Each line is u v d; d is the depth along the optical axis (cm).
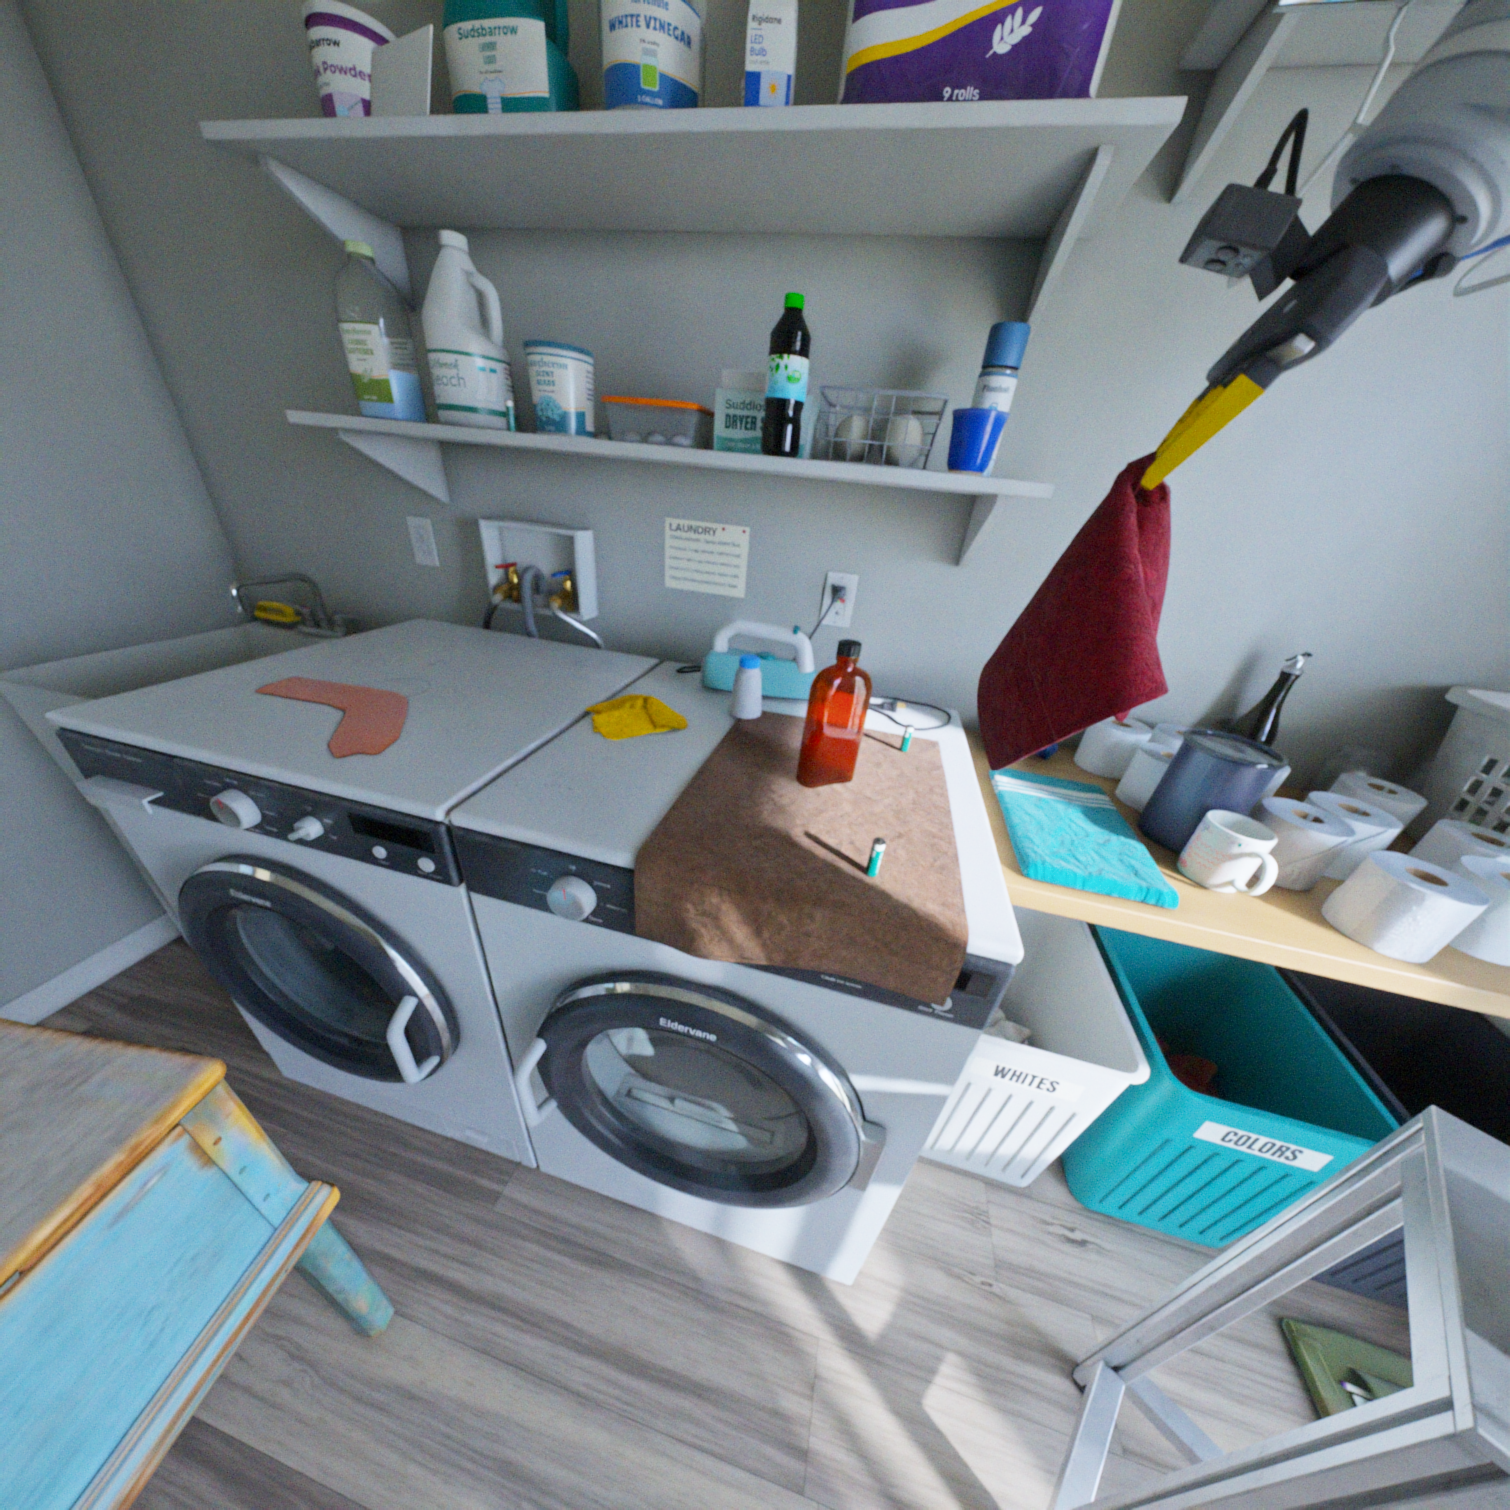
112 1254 48.3
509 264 101.3
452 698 92.7
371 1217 104.3
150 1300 52.1
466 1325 92.5
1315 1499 41.2
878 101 66.2
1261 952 68.3
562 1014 72.0
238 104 100.0
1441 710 97.9
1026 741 45.0
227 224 110.4
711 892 57.3
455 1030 89.1
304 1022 99.7
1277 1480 43.3
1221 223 30.3
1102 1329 99.7
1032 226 78.7
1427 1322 39.6
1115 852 78.9
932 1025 60.5
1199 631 101.6
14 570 114.5
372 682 95.7
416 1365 88.0
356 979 116.5
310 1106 120.5
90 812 133.9
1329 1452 40.5
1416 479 84.4
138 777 76.6
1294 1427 90.9
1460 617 91.0
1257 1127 90.7
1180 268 80.0
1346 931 70.1
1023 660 44.8
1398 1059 123.7
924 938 53.4
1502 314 74.4
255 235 110.1
